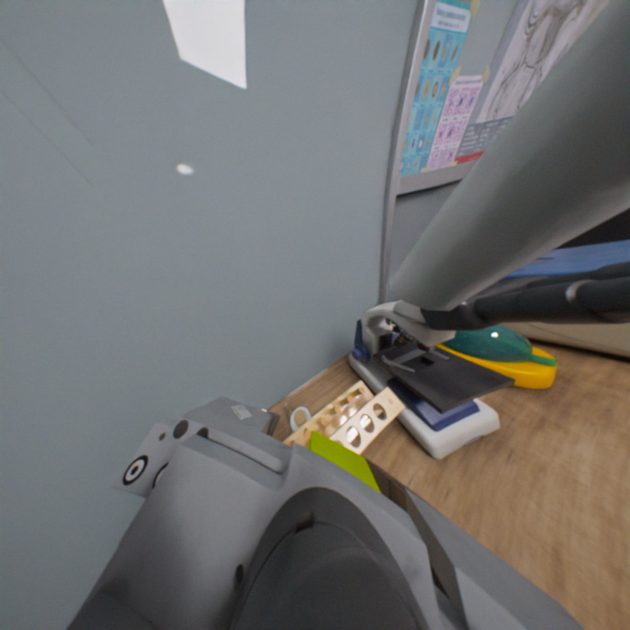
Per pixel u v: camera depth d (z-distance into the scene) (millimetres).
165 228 237
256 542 52
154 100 217
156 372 283
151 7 212
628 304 119
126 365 263
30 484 268
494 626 61
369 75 337
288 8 262
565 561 225
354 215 408
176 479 59
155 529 56
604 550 232
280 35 261
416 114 416
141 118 214
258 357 379
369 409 133
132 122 212
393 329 321
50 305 219
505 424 310
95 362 248
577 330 410
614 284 122
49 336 226
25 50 190
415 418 285
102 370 254
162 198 230
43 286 214
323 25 285
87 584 345
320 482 54
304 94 287
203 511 55
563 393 352
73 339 233
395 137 396
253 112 258
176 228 242
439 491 252
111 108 207
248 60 248
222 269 284
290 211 319
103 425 276
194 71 227
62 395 247
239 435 71
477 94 498
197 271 267
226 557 52
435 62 403
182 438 71
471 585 63
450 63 424
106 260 223
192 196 242
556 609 73
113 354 252
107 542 338
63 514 295
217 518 55
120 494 322
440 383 253
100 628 51
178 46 221
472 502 246
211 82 234
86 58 200
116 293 234
